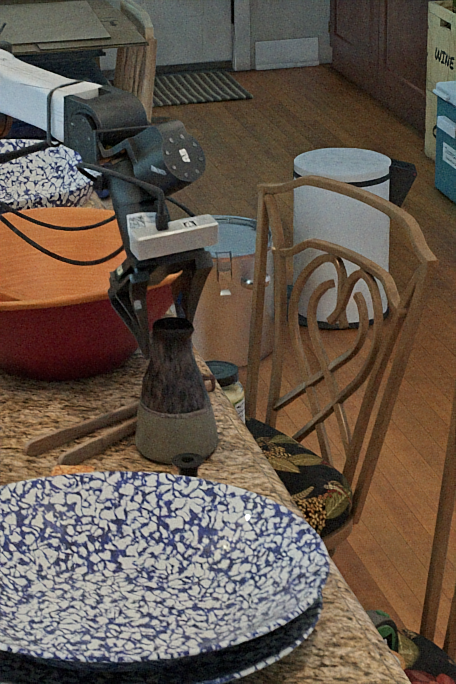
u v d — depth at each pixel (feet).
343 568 11.587
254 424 8.928
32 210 7.580
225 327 14.535
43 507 5.590
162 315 7.022
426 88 20.089
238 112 22.241
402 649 6.956
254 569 5.328
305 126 21.583
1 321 6.646
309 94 23.015
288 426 13.625
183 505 5.583
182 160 6.035
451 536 11.964
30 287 7.490
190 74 23.973
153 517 5.587
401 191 15.293
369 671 5.053
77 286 7.520
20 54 13.068
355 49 23.196
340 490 8.308
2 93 6.522
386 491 12.592
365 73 23.029
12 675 4.986
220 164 20.149
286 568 5.230
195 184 19.457
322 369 8.721
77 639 5.122
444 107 18.610
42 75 6.443
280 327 8.973
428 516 12.234
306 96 22.923
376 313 8.340
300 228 15.344
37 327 6.653
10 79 6.467
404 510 12.321
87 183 8.125
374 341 8.343
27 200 7.911
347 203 15.033
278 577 5.222
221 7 23.924
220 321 14.509
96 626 5.187
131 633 5.148
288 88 23.324
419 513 12.277
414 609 11.097
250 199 18.926
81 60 13.750
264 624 4.876
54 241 7.565
